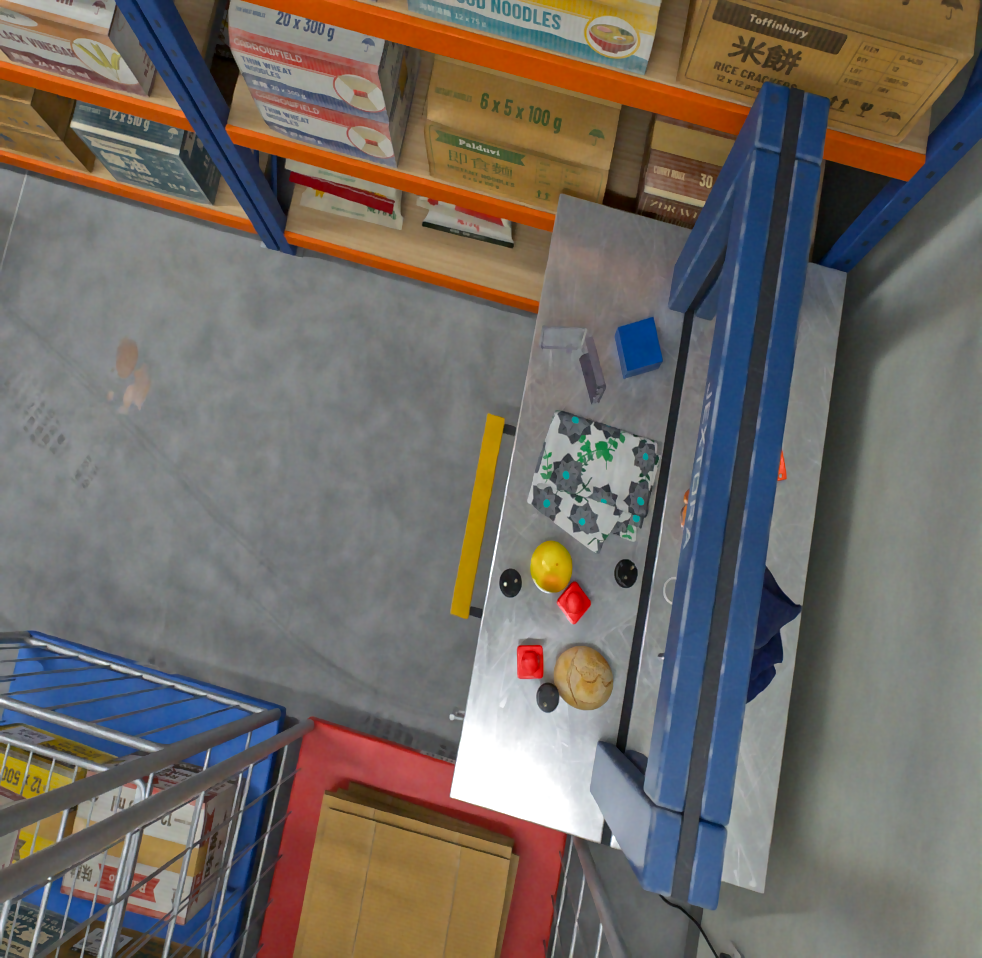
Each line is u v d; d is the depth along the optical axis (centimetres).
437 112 155.6
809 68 114.5
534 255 222.5
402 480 228.7
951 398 126.8
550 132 154.5
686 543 98.4
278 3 131.1
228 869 152.6
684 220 161.8
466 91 155.6
